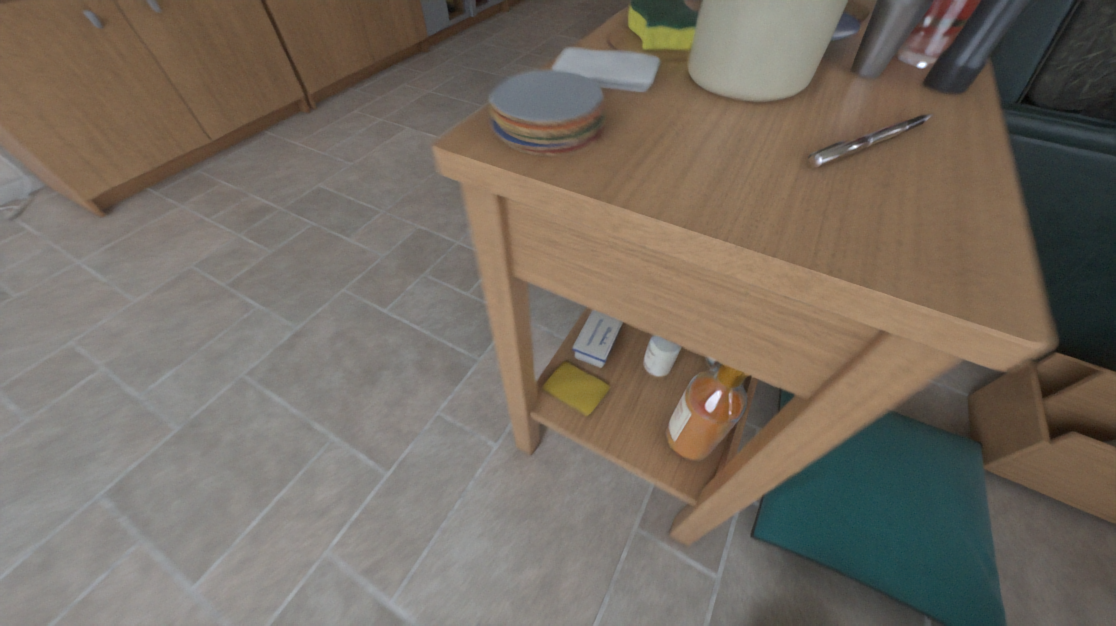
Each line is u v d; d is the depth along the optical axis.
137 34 1.308
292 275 1.226
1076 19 0.634
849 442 0.776
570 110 0.313
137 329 1.105
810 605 0.712
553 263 0.401
